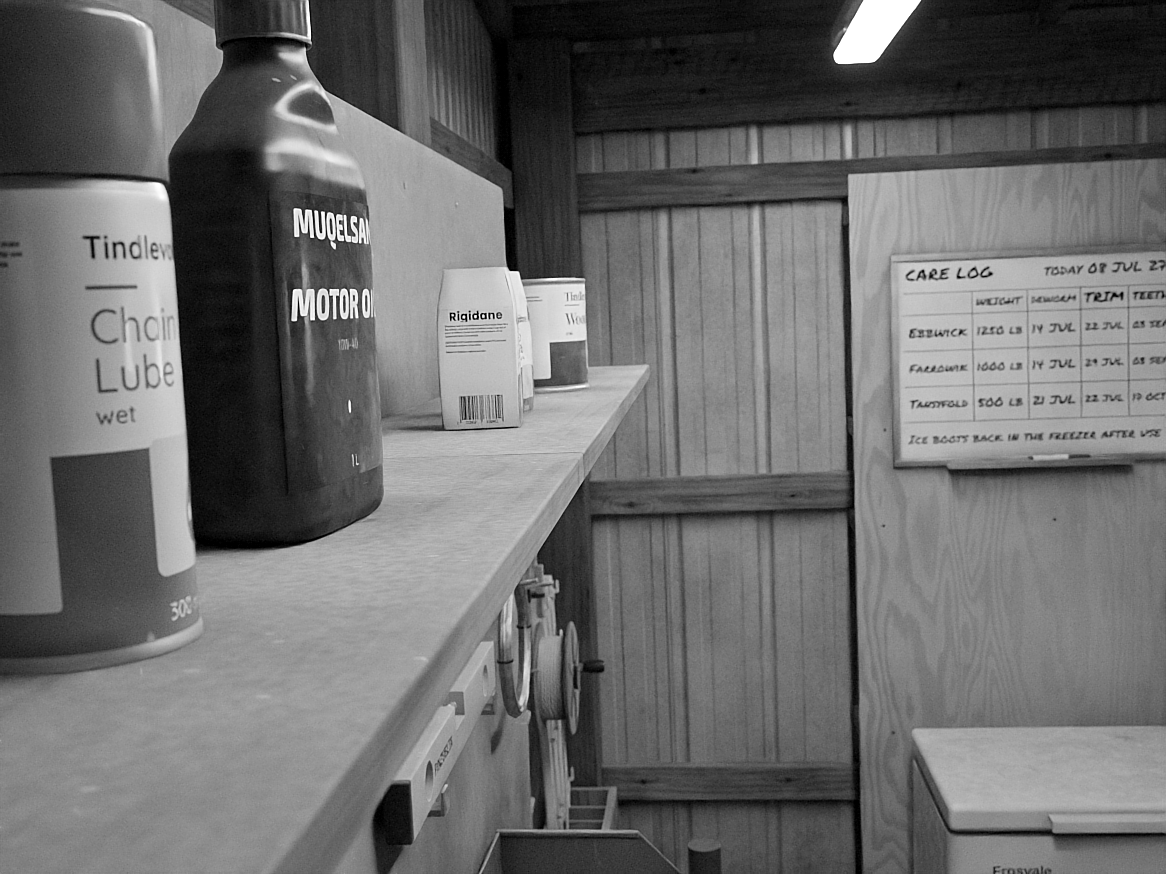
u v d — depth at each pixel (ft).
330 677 1.096
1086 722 10.259
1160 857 8.439
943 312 10.001
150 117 1.179
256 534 1.703
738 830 11.219
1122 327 9.888
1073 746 9.508
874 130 10.508
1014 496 10.126
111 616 1.157
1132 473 10.025
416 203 4.302
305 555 1.657
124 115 1.147
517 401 3.256
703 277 10.753
